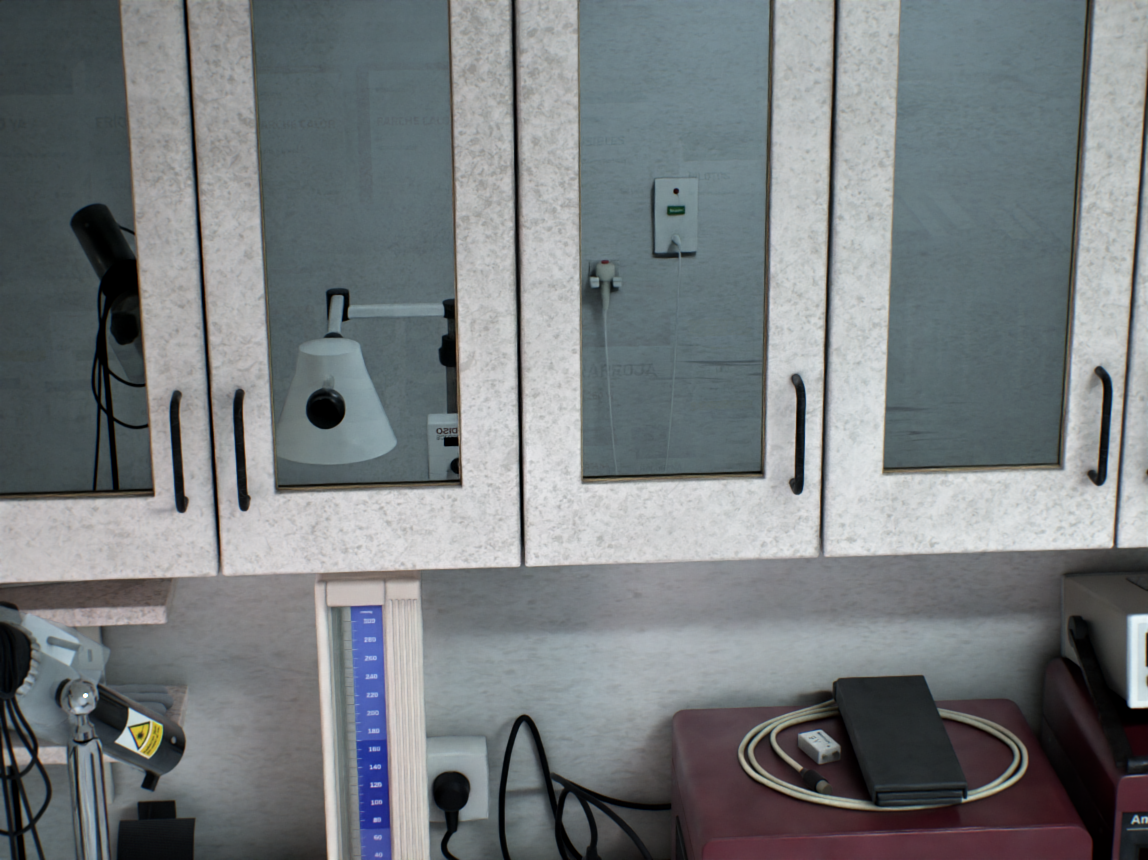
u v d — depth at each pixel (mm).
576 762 2568
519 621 2509
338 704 2355
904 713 2407
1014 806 2307
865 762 2323
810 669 2549
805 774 2346
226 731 2529
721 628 2527
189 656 2498
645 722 2558
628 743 2565
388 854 2414
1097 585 2459
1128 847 2308
